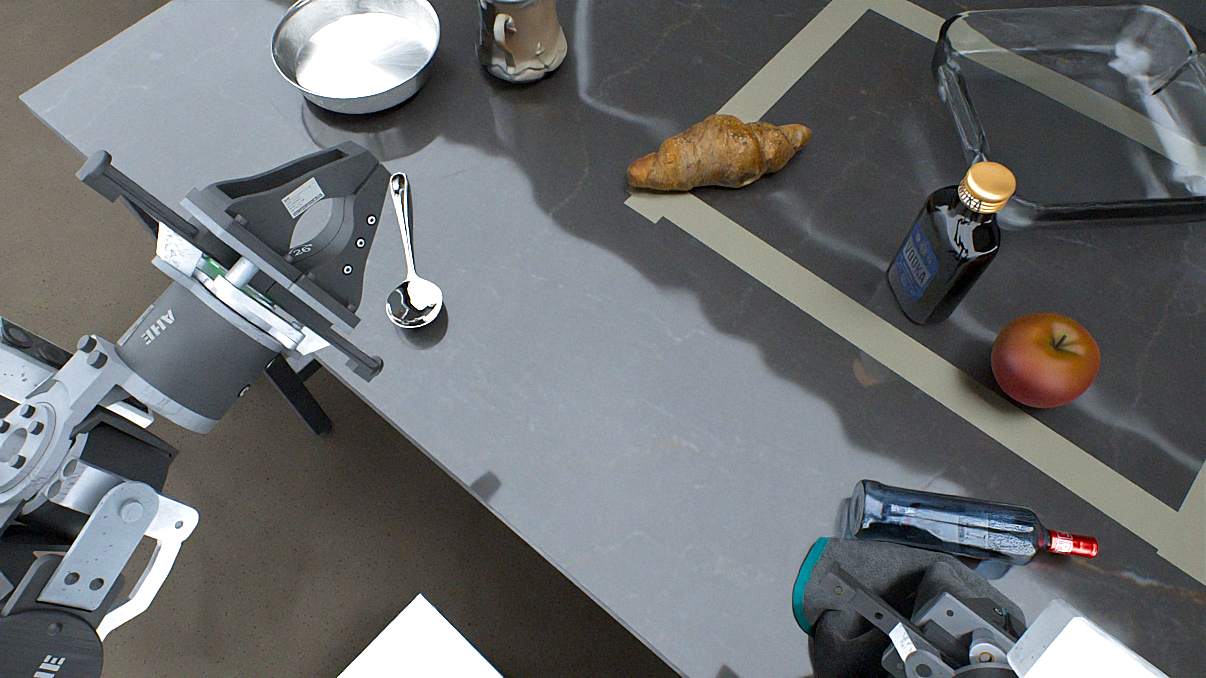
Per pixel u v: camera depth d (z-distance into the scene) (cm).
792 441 59.4
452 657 84.0
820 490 57.7
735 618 53.6
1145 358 62.8
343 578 134.2
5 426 35.1
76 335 155.2
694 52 77.9
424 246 67.3
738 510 57.0
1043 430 59.9
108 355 34.7
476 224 68.4
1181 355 62.9
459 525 138.4
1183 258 67.1
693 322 64.1
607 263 66.6
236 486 141.4
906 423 60.1
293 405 132.0
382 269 66.2
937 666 33.3
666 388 61.4
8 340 38.5
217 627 130.5
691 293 65.3
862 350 63.0
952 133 73.3
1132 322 64.2
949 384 61.6
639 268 66.4
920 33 79.2
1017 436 59.7
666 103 74.8
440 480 142.1
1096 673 22.1
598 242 67.6
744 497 57.5
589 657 128.6
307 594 133.0
